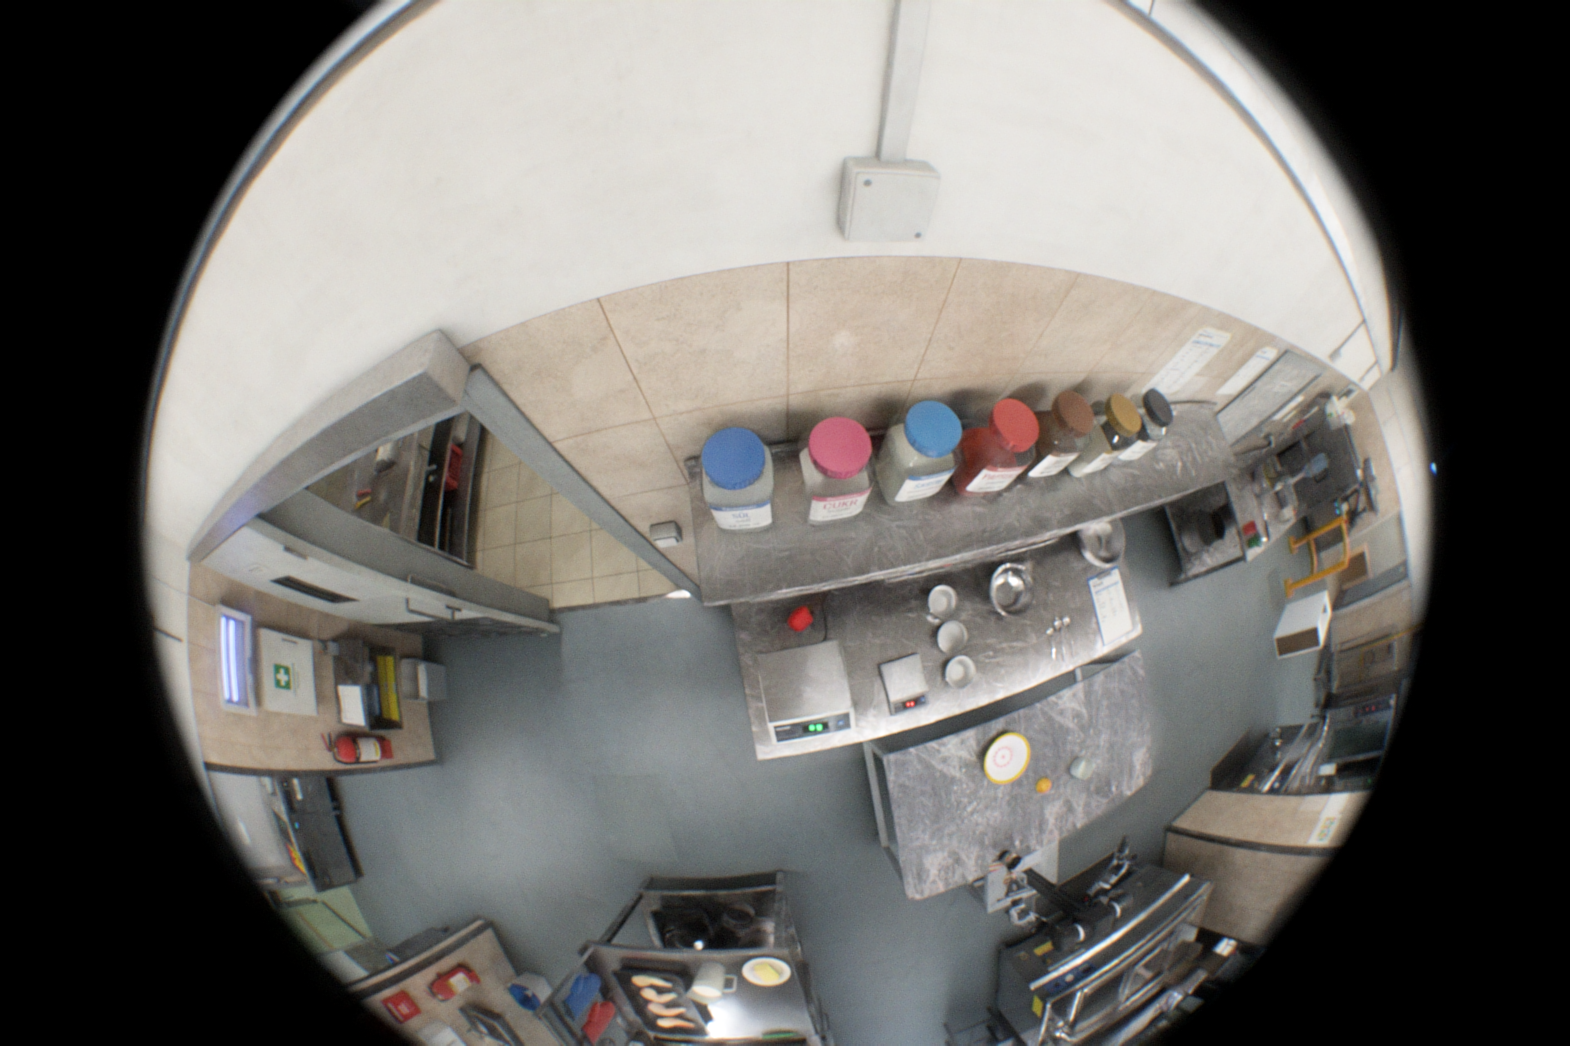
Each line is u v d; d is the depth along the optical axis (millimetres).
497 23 83
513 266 326
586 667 2243
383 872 1359
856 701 1410
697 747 2106
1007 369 674
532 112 182
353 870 1213
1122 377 729
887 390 696
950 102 234
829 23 162
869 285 465
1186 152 192
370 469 1741
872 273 447
